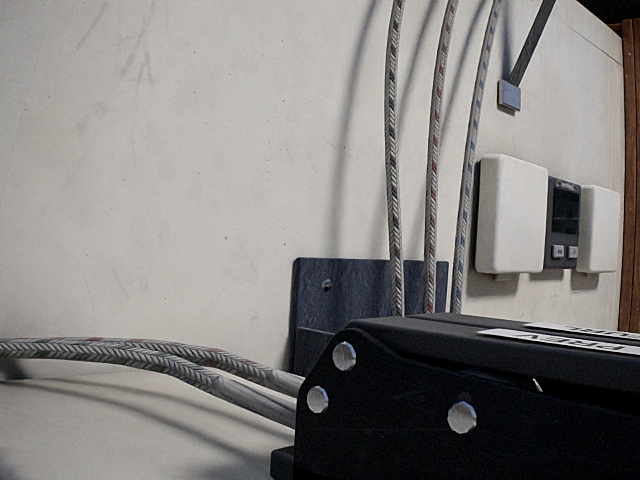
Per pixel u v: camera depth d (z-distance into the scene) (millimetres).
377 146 542
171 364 284
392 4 549
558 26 813
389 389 189
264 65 448
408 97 571
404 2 507
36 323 336
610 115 971
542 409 156
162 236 396
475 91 594
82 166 353
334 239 510
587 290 919
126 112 371
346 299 515
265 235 458
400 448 185
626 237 1032
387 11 545
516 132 725
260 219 454
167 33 388
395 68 494
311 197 489
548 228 754
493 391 166
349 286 516
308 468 210
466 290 658
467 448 170
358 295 525
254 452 250
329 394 205
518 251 674
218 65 419
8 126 318
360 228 532
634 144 1016
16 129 321
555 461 152
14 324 326
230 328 439
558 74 813
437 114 535
